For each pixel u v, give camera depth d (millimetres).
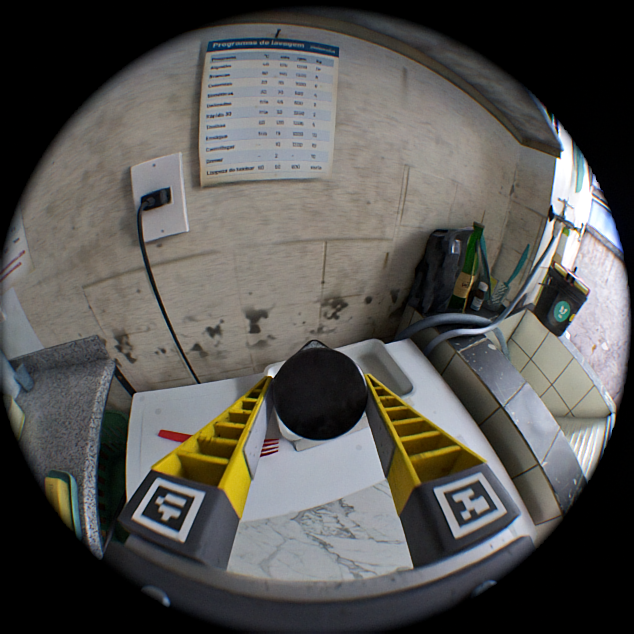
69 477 119
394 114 236
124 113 114
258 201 287
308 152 254
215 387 355
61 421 188
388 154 287
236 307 387
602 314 671
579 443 213
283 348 489
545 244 388
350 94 203
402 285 489
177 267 302
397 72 174
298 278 392
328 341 523
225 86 151
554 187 254
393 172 311
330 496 229
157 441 257
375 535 180
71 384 256
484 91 163
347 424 90
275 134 223
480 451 258
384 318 540
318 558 157
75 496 101
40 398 193
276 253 349
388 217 367
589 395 272
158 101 129
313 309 448
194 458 52
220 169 233
